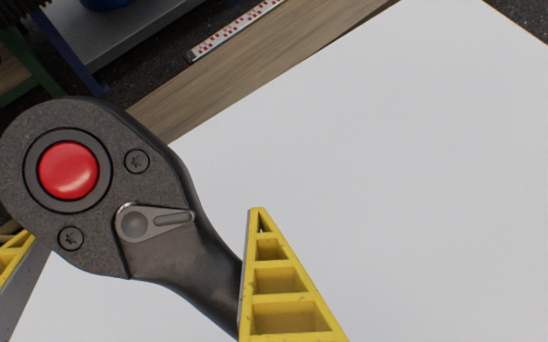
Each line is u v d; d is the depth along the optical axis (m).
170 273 0.140
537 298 0.358
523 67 0.457
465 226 0.394
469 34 0.488
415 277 0.382
